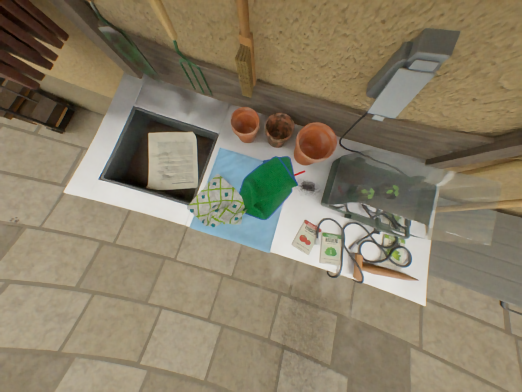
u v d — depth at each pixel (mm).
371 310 1301
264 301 1286
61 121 1396
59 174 1379
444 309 1321
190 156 612
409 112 426
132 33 467
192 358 1228
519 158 478
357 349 1265
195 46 426
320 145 510
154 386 1206
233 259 1320
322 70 376
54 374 1213
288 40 338
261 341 1251
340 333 1274
